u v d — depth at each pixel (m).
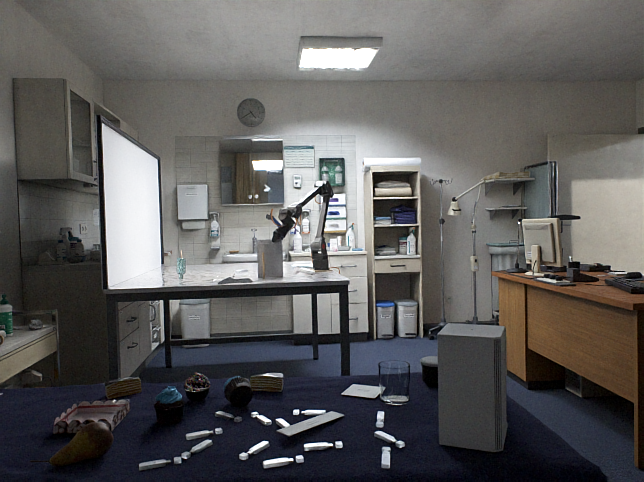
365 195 5.220
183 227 5.078
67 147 3.257
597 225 5.413
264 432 1.173
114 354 2.635
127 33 3.861
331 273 3.158
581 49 4.493
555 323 3.015
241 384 1.324
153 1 3.332
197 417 1.277
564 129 5.526
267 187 5.045
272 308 5.256
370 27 3.867
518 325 3.480
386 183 5.058
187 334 4.864
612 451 2.481
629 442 2.575
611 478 2.224
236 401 1.321
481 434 1.037
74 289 3.286
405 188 5.036
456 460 1.007
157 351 4.684
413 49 4.381
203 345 4.893
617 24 3.934
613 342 2.468
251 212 5.206
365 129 5.308
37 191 3.505
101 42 4.032
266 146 5.032
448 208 5.422
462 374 1.047
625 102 5.587
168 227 5.136
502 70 5.059
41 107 3.233
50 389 1.525
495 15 3.702
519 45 4.349
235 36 3.978
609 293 2.544
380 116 5.319
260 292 2.711
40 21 3.601
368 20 3.733
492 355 1.022
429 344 4.760
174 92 5.103
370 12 3.593
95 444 1.033
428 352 4.467
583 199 5.386
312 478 0.954
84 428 1.051
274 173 5.048
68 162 3.261
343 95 5.274
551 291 3.052
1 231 3.028
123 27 3.745
